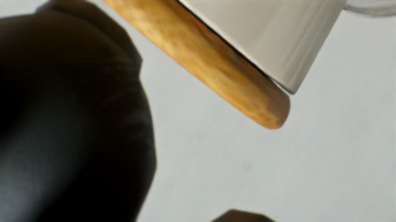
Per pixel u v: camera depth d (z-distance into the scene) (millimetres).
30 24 63
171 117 565
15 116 59
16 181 59
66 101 60
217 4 155
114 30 69
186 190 583
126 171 62
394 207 669
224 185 596
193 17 154
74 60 61
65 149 60
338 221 648
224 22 157
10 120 59
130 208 64
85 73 61
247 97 165
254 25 161
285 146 610
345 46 612
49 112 60
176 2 152
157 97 557
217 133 583
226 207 601
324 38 184
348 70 618
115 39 69
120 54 65
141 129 64
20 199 59
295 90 184
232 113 585
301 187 625
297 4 167
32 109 59
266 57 166
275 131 604
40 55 61
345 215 649
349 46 614
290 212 626
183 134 572
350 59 617
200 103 572
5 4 498
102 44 64
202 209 592
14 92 60
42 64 61
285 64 172
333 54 610
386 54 630
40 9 69
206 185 589
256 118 172
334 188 638
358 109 631
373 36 621
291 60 173
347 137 632
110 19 69
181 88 563
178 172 577
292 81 178
